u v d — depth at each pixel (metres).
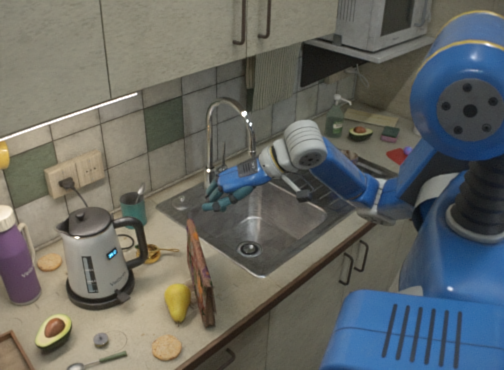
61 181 1.269
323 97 2.128
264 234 1.680
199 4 1.019
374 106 2.273
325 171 0.916
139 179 1.527
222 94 1.650
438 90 0.405
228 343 1.170
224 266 1.302
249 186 0.904
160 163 1.568
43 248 1.346
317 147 0.838
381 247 1.729
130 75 0.967
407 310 0.429
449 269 0.484
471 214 0.526
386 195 0.986
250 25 1.160
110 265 1.126
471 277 0.473
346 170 0.936
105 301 1.160
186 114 1.564
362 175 1.015
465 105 0.399
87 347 1.055
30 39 0.780
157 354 1.033
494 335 0.382
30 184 1.242
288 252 1.352
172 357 1.030
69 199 1.357
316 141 0.844
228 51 1.143
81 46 0.858
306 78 1.923
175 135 1.566
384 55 1.656
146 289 1.220
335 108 2.231
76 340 1.070
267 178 0.900
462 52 0.389
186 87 1.515
